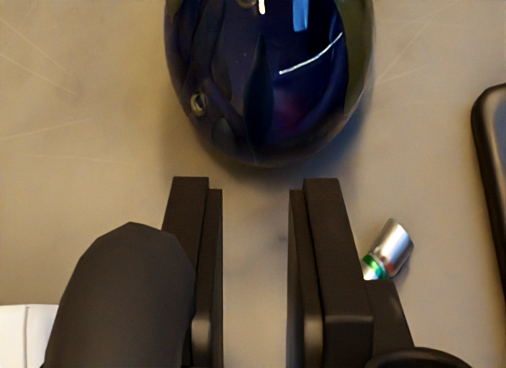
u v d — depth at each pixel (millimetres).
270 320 318
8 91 328
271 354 316
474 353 317
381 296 105
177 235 98
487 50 331
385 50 330
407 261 321
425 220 322
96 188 323
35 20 331
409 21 332
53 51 330
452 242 322
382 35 331
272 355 316
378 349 94
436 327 318
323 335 83
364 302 84
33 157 325
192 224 101
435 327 318
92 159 325
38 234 321
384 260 308
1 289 319
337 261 92
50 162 324
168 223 101
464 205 323
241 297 319
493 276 320
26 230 321
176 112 327
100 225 322
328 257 93
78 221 322
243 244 321
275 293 319
